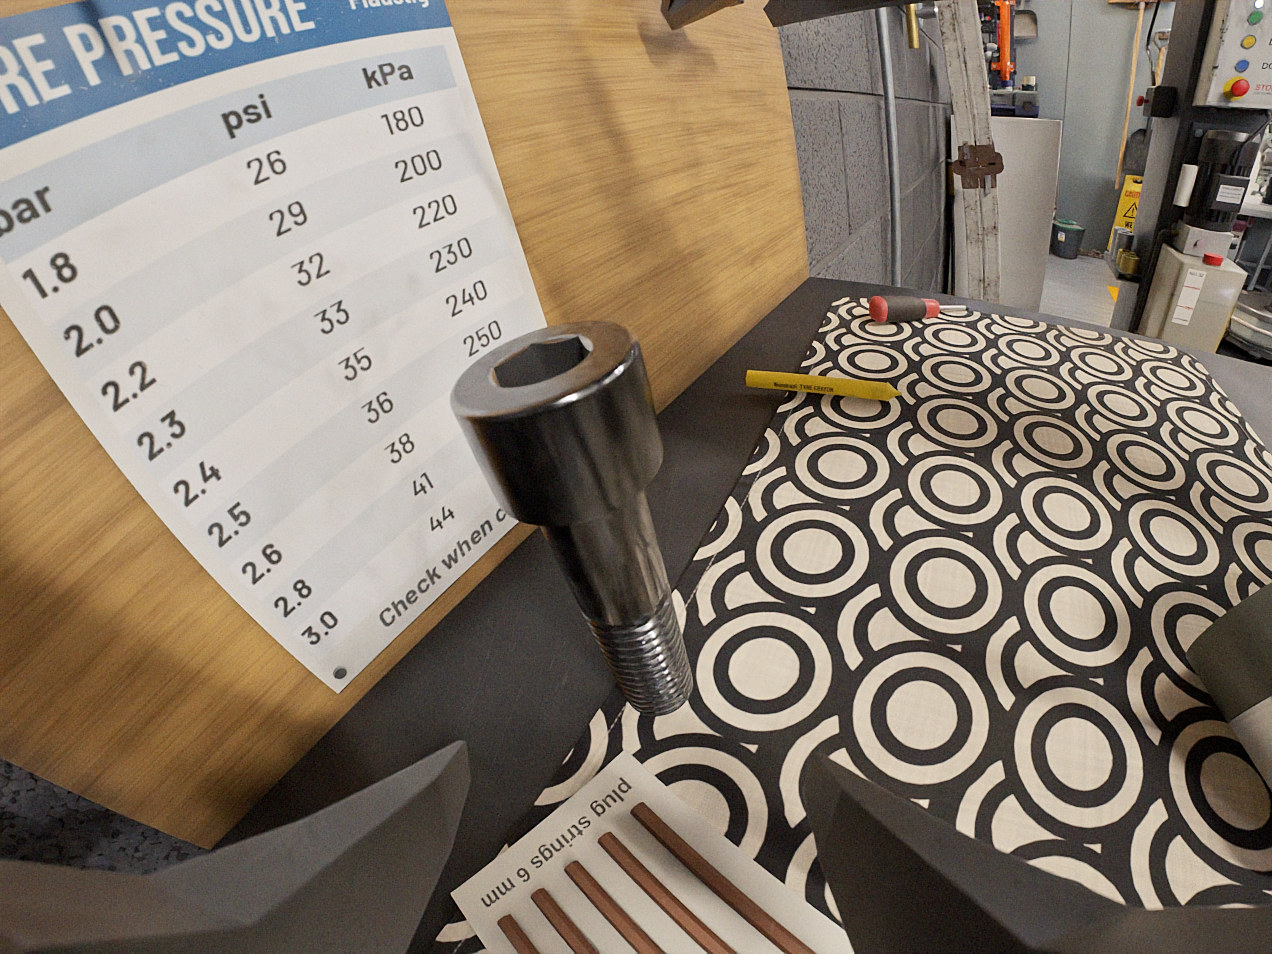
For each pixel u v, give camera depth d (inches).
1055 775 4.30
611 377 3.31
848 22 19.35
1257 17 15.31
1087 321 75.45
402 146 5.97
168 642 5.19
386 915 1.98
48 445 3.54
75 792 4.03
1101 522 6.79
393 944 1.98
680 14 4.62
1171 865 2.90
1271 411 7.06
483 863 5.57
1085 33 70.22
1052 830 3.84
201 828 5.72
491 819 6.10
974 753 4.98
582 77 7.98
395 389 7.34
